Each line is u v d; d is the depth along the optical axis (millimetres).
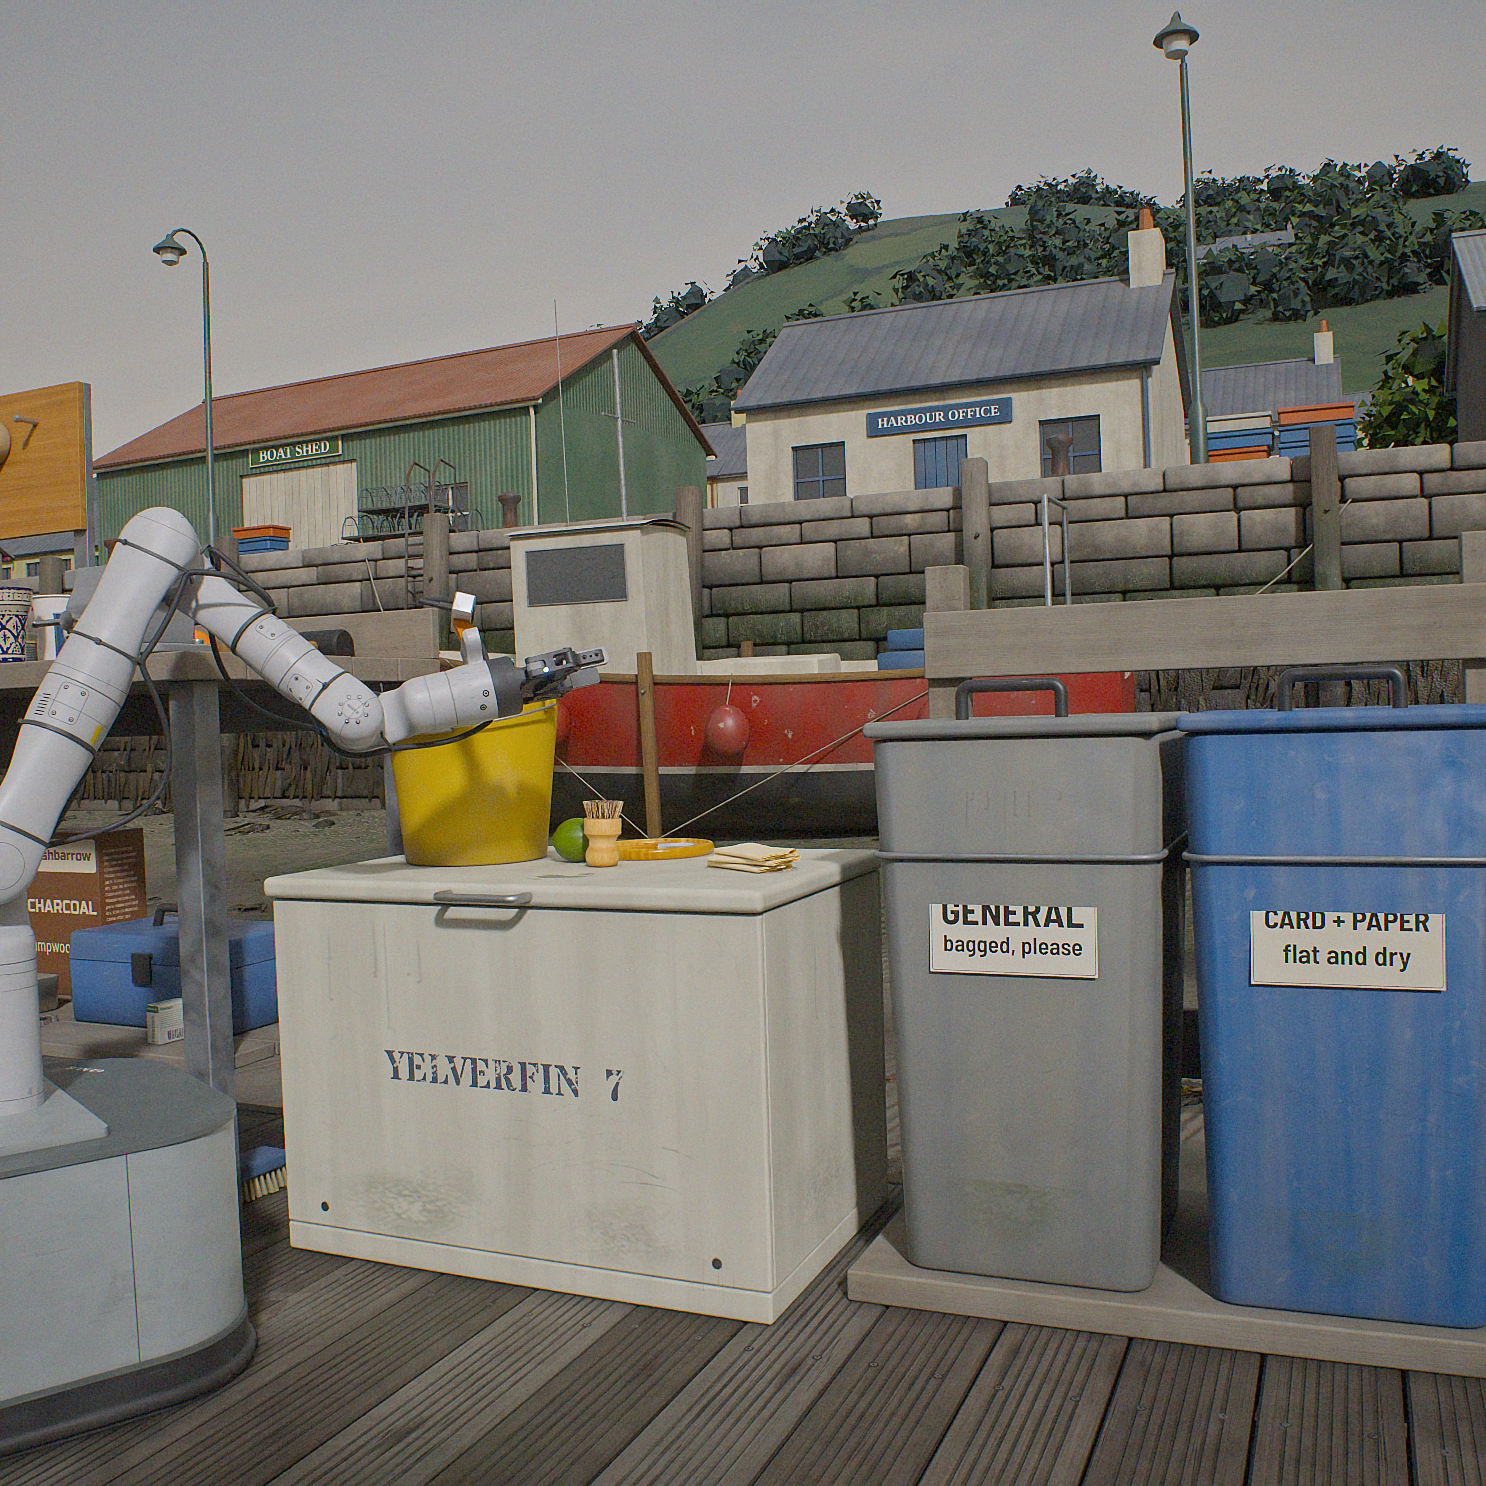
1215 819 1561
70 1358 1426
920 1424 1427
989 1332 1637
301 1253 1948
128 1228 1467
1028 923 1651
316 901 1925
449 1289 1813
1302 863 1528
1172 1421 1409
